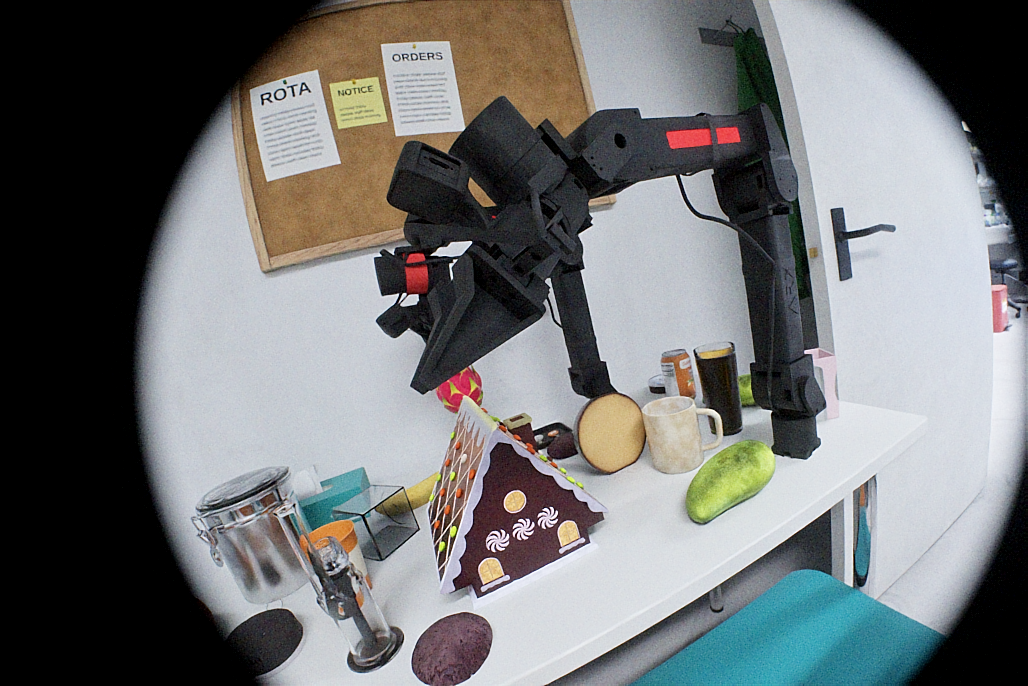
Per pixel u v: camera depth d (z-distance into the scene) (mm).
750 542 402
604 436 622
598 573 414
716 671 554
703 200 1099
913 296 899
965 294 1016
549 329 956
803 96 703
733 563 391
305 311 747
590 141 308
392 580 474
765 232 464
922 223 892
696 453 573
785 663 535
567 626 352
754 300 503
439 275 623
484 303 252
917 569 1052
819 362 599
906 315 893
